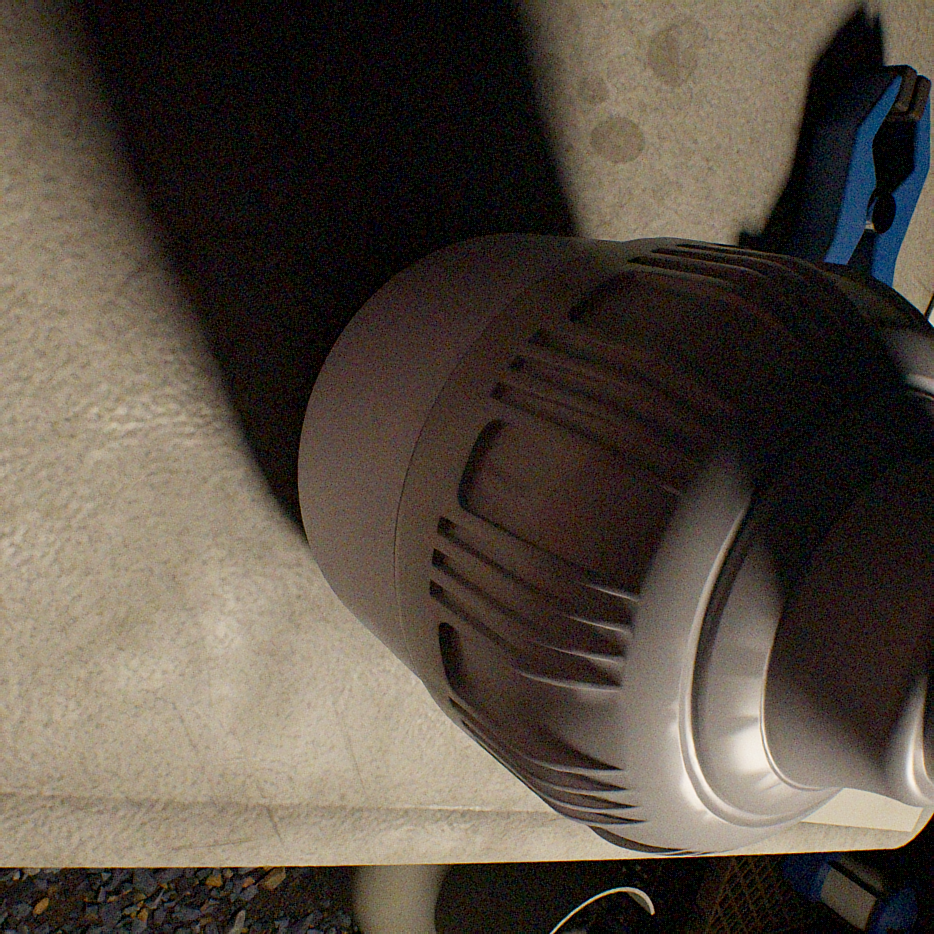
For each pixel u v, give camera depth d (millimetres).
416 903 940
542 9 234
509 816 314
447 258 208
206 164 199
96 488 205
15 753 211
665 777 145
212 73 194
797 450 138
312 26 203
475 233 242
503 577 144
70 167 184
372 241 226
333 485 197
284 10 199
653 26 255
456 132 230
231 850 253
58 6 175
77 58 179
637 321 151
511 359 159
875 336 147
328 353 227
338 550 201
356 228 222
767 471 135
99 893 1084
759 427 135
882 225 305
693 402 136
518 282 180
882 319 150
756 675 138
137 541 213
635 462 134
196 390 211
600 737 142
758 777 148
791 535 135
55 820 221
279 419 225
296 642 246
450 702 173
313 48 204
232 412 218
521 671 144
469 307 182
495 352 163
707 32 267
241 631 235
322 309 223
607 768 144
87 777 223
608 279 162
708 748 143
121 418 204
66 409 196
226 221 204
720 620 135
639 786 145
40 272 186
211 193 201
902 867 2427
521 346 159
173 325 204
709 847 163
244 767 247
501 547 145
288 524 234
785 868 1406
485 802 305
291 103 205
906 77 293
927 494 139
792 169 303
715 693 138
